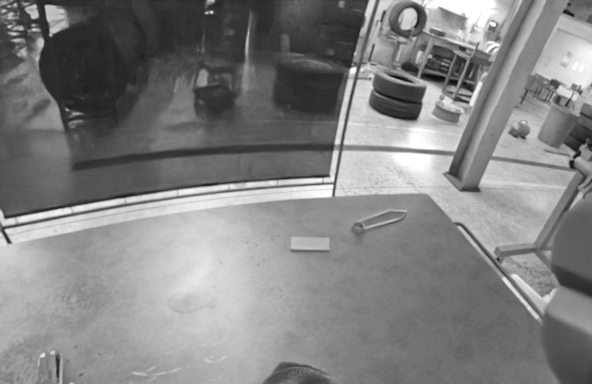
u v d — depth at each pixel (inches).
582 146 82.37
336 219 28.66
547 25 83.27
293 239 24.52
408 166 115.77
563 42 352.24
